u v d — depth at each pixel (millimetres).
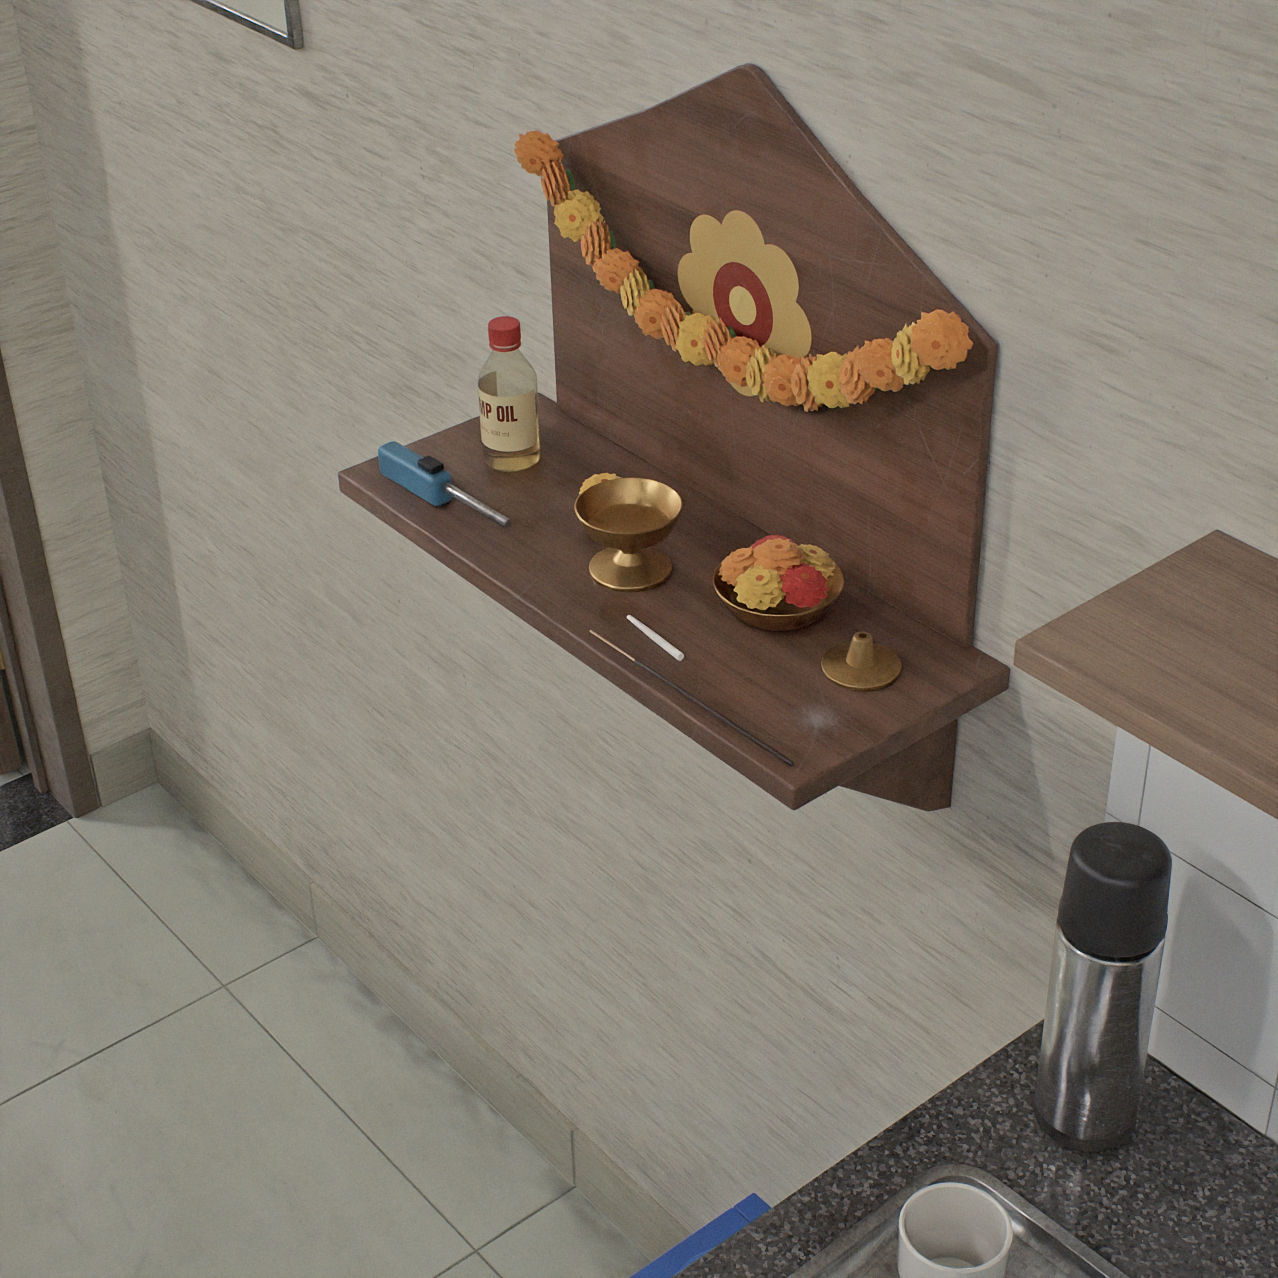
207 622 2924
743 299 1692
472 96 1910
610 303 1841
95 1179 2670
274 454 2539
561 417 1964
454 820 2533
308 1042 2857
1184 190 1322
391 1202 2628
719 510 1820
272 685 2824
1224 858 1503
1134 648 1292
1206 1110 1603
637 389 1859
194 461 2742
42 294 2843
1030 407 1501
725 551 1766
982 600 1622
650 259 1771
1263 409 1339
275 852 3032
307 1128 2731
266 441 2543
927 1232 1473
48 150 2730
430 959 2755
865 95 1513
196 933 3041
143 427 2836
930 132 1476
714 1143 2320
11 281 2805
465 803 2490
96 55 2505
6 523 2969
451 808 2526
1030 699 1622
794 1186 2213
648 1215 2502
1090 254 1403
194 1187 2655
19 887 3133
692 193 1692
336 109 2110
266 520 2632
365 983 2948
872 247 1550
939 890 1810
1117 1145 1570
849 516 1692
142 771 3300
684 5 1631
